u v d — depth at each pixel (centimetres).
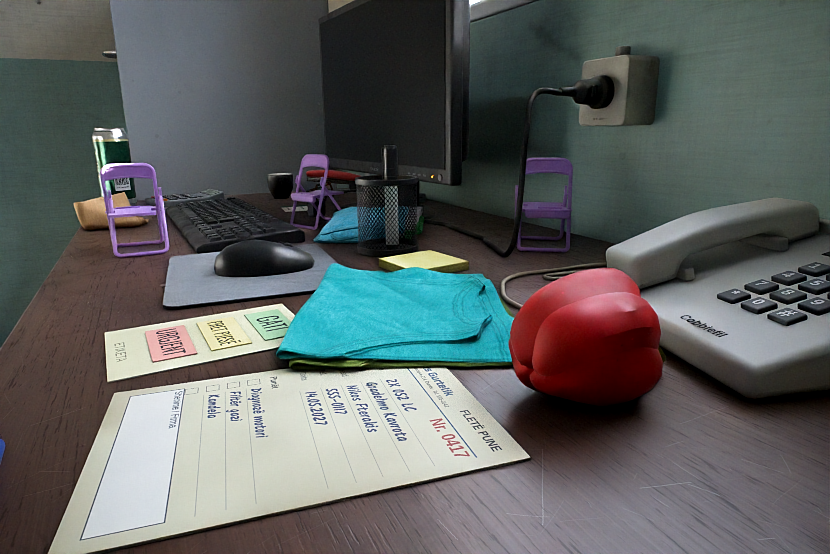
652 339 30.9
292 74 174.9
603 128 77.0
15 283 196.5
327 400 33.4
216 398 33.8
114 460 27.6
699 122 63.7
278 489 25.2
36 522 23.5
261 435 29.6
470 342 40.2
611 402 31.2
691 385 34.9
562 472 26.4
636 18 69.8
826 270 40.2
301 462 27.2
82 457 28.2
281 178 128.4
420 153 87.9
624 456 27.6
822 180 52.8
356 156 109.7
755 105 57.7
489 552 21.5
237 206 105.5
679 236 44.8
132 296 55.5
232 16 164.0
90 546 21.9
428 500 24.5
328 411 32.1
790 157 55.1
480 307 48.7
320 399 33.5
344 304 48.8
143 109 159.6
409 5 84.9
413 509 24.0
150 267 67.2
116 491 25.2
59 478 26.5
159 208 78.6
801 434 29.3
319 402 33.1
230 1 162.9
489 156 103.4
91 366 39.1
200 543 22.2
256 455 27.8
